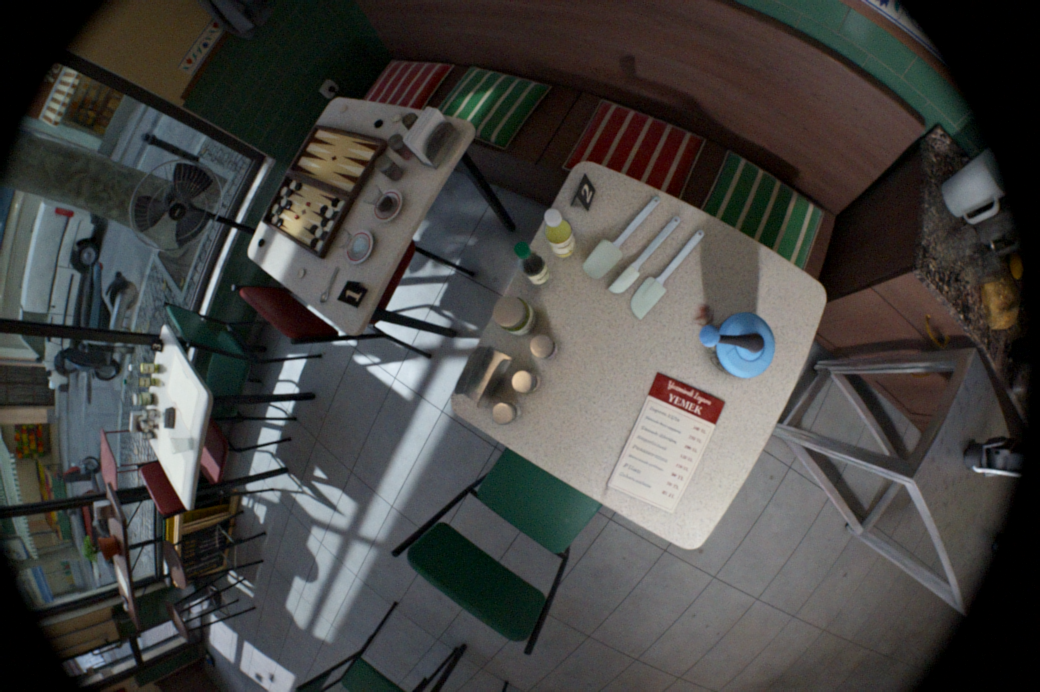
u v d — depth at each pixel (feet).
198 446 3.951
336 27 4.245
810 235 2.779
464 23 3.308
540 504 3.507
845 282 2.487
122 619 4.407
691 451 2.284
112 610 4.214
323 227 3.276
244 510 6.951
